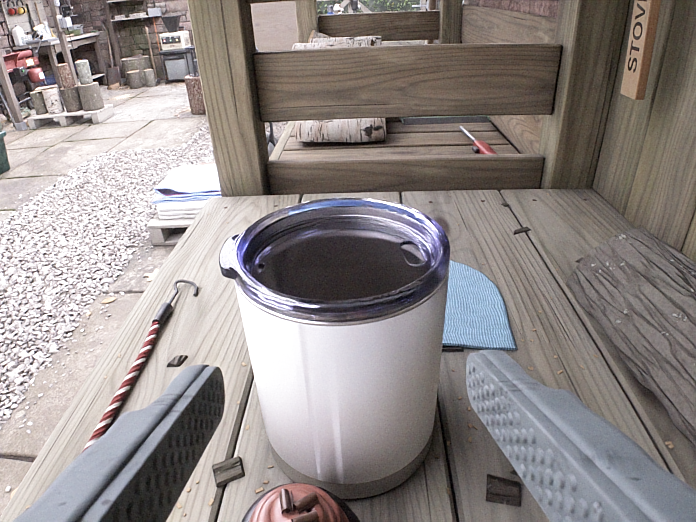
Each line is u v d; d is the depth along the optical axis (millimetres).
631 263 395
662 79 494
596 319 408
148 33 7107
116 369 391
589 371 362
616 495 63
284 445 273
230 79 621
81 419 344
